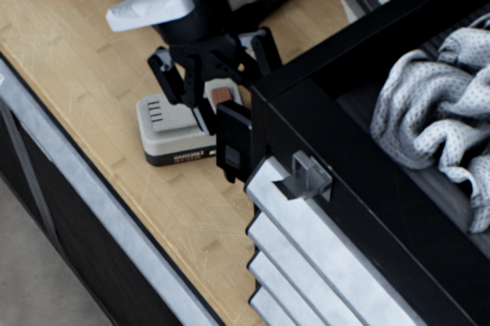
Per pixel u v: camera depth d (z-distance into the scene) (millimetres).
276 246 985
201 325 1361
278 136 873
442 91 870
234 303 1223
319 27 1370
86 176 1462
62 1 1432
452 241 785
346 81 904
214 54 1035
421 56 871
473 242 845
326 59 862
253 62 1059
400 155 869
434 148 836
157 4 958
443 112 877
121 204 1428
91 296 2236
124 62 1378
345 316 945
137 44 1388
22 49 1405
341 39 869
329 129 835
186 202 1283
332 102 845
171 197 1288
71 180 1485
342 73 889
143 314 1803
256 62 1061
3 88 1554
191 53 1057
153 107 1263
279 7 1390
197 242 1260
